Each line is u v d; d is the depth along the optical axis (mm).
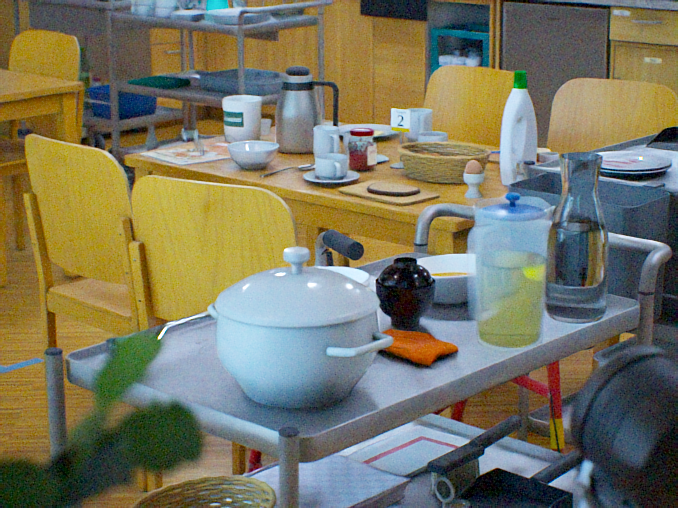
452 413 3491
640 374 1132
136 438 648
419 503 2510
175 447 662
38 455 4187
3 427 4389
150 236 3495
